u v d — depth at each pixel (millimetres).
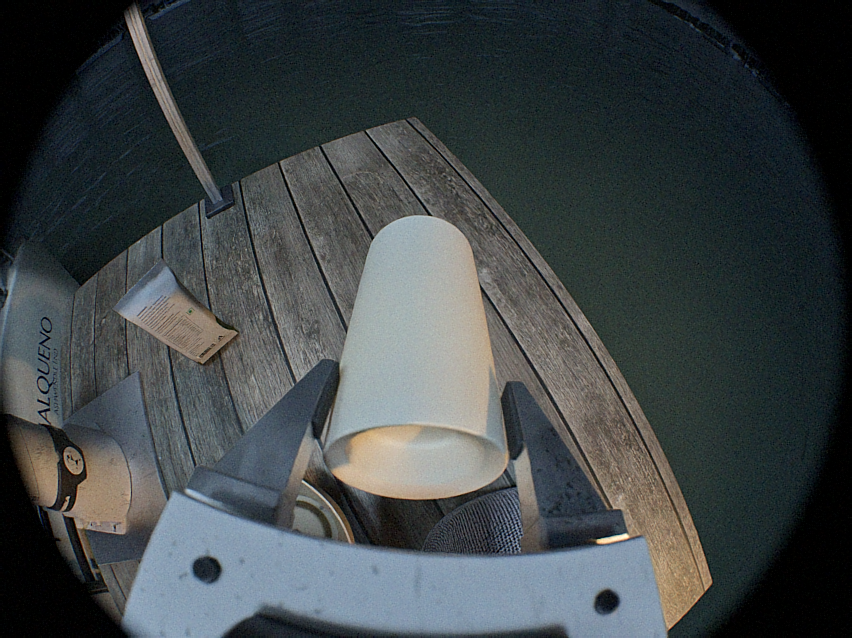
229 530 50
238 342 410
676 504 323
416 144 577
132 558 251
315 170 545
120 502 272
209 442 353
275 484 80
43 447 164
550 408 386
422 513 335
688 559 281
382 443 158
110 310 423
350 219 496
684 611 237
